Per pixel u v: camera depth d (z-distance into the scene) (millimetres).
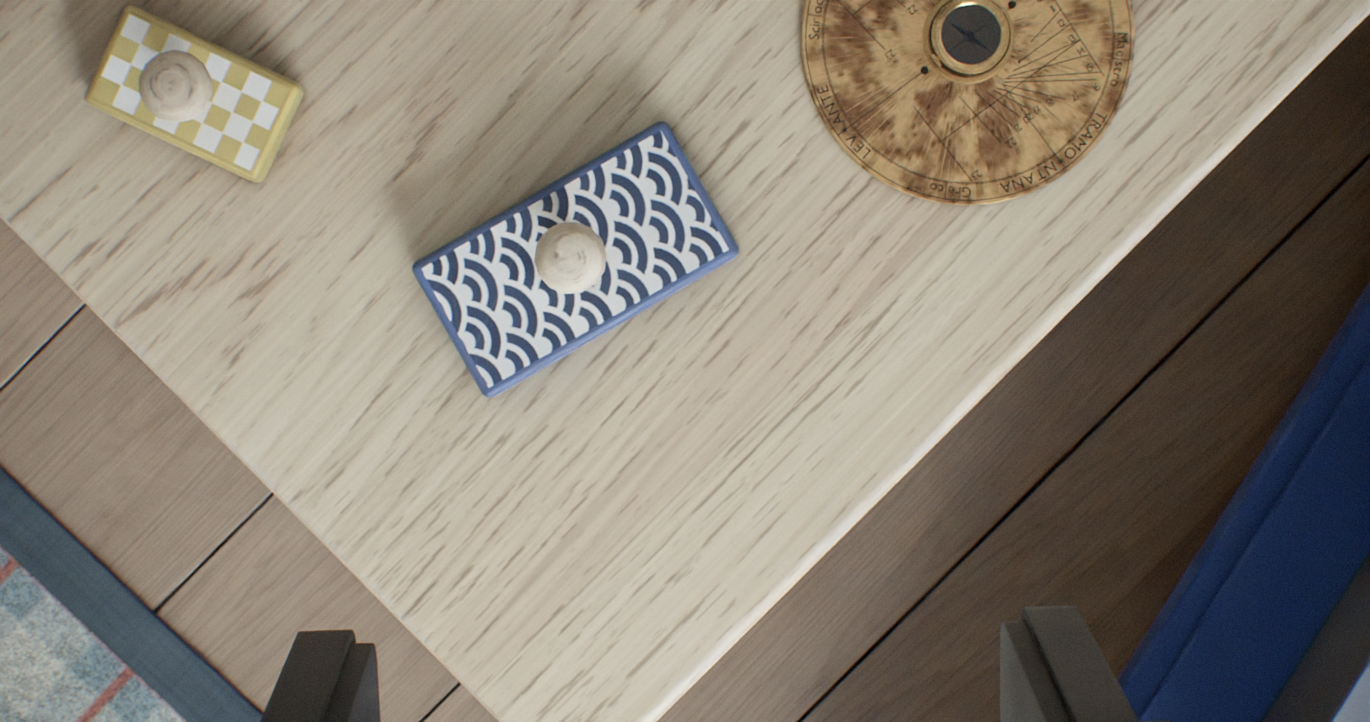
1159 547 1416
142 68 658
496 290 657
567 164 668
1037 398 1416
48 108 671
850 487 668
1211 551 1283
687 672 670
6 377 1426
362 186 669
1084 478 1416
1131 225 666
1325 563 1265
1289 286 1412
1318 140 1411
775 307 668
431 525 670
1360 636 1196
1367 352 1279
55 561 1422
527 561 670
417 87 669
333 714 214
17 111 671
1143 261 1414
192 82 635
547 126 668
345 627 1425
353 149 669
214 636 1426
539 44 668
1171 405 1414
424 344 670
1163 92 665
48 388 1426
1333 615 1257
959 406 668
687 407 669
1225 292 1413
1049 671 219
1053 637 224
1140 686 1284
